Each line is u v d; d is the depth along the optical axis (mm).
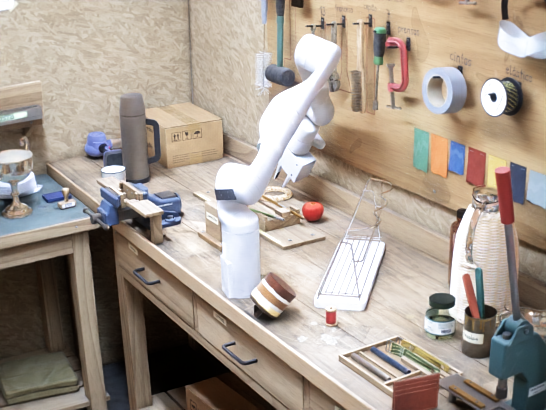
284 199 3121
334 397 2056
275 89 3221
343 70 2858
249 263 2421
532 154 2241
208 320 2582
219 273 2599
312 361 2134
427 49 2503
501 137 2324
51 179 3525
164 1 3650
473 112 2396
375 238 2701
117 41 3600
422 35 2509
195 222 2962
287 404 2279
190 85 3808
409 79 2595
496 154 2352
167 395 3411
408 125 2640
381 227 2846
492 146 2359
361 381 2044
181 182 3322
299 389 2212
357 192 2956
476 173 2429
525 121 2240
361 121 2830
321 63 2493
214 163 3515
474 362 2099
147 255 2878
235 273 2427
